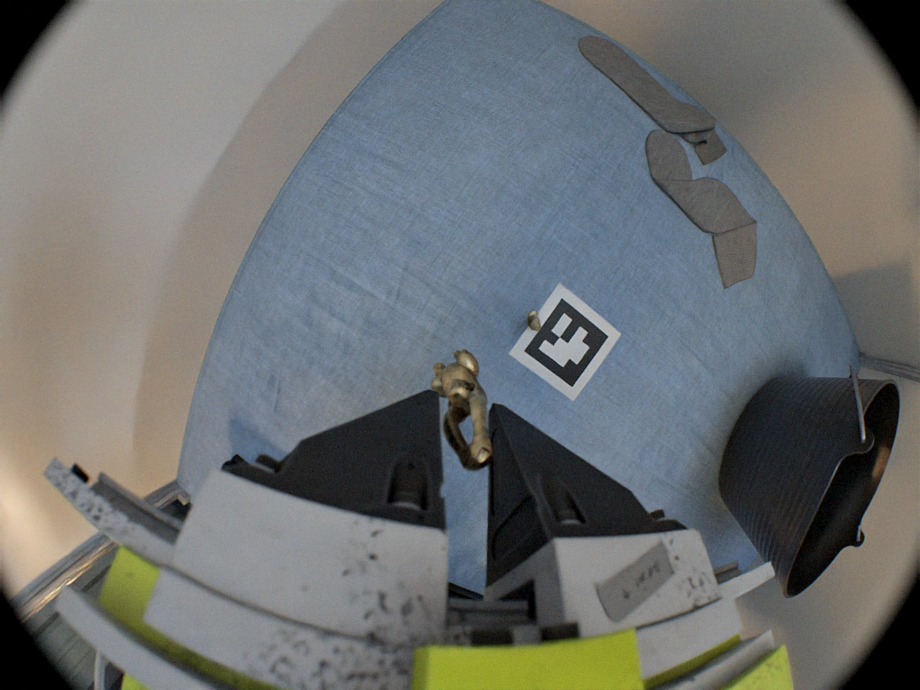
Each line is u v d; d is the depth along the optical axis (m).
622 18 0.253
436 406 0.100
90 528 0.187
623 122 0.326
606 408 0.375
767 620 0.273
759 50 0.148
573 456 0.087
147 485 0.325
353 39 0.252
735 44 0.169
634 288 0.355
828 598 0.169
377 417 0.083
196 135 0.181
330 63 0.258
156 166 0.161
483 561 0.411
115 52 0.057
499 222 0.351
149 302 0.233
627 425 0.378
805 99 0.148
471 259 0.357
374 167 0.345
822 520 0.244
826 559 0.188
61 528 0.129
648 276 0.353
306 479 0.052
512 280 0.359
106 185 0.122
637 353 0.365
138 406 0.268
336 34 0.226
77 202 0.102
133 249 0.183
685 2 0.163
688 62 0.254
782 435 0.259
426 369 0.374
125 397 0.240
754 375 0.364
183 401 0.369
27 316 0.085
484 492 0.394
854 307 0.304
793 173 0.263
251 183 0.292
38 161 0.050
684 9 0.175
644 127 0.325
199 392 0.389
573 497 0.067
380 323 0.369
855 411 0.157
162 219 0.201
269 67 0.195
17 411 0.081
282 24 0.164
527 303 0.362
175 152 0.171
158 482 0.356
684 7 0.172
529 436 0.094
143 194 0.164
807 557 0.221
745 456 0.318
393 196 0.349
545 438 0.095
